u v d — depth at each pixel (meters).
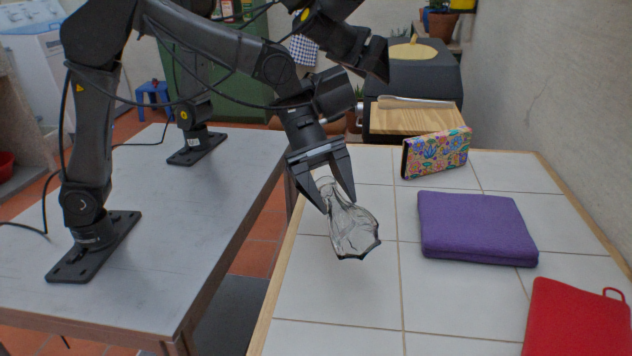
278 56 0.548
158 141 1.066
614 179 0.710
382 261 0.667
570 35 0.897
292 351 0.520
